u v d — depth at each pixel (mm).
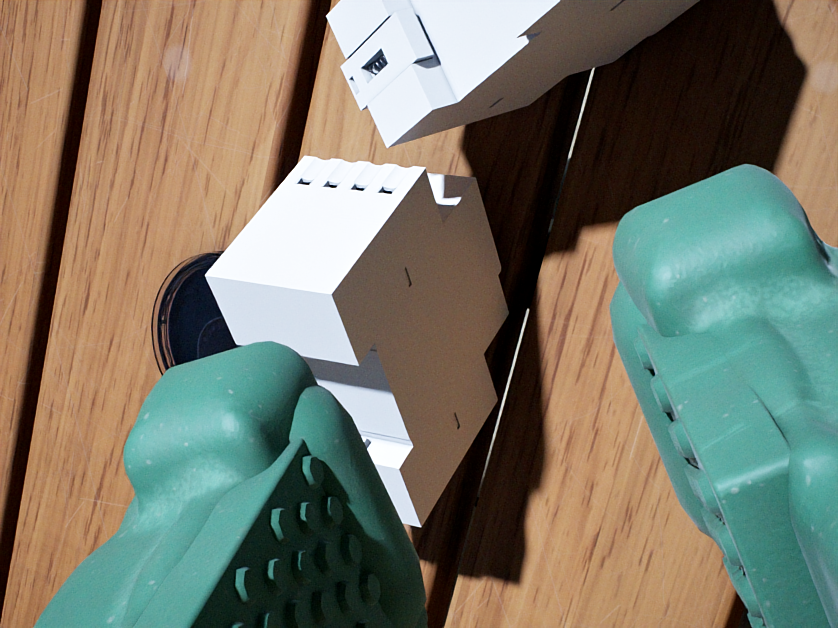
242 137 445
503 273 406
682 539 391
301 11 428
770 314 115
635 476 395
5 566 538
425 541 433
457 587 430
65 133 484
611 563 403
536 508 412
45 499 513
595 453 400
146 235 471
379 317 349
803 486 93
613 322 126
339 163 369
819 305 114
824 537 90
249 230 357
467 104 351
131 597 116
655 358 115
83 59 479
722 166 370
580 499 405
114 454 493
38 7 480
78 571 126
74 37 474
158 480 129
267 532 120
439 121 355
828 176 356
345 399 370
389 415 365
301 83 437
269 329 351
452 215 372
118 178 473
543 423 407
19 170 495
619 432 395
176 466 127
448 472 388
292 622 119
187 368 134
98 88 472
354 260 337
